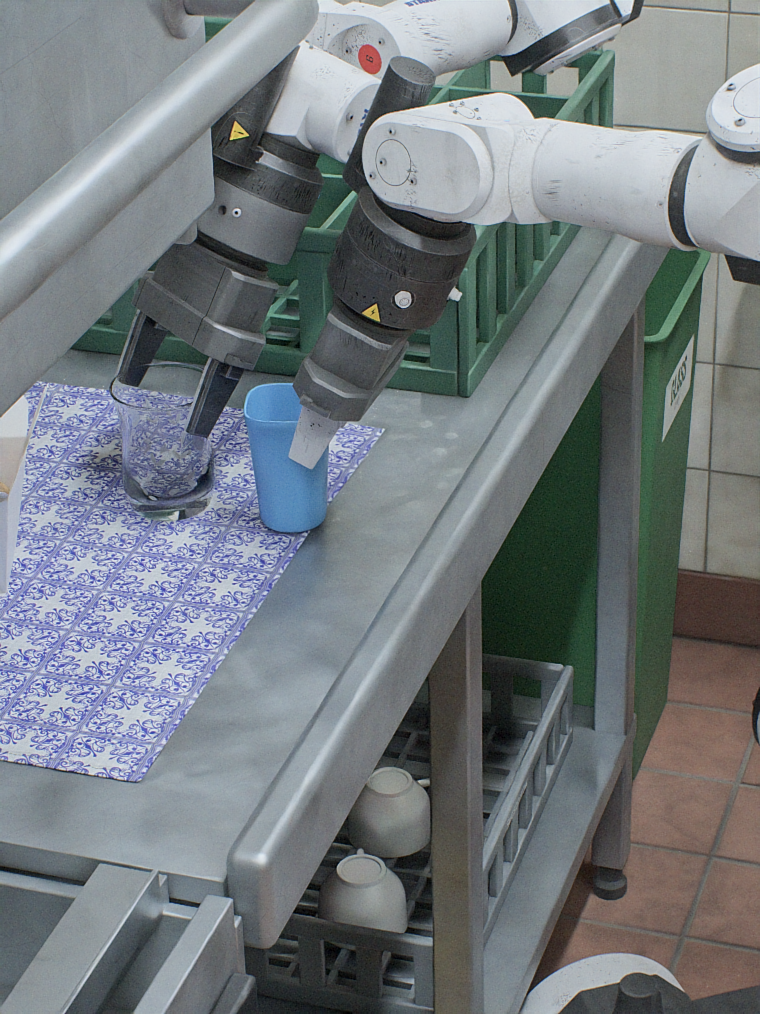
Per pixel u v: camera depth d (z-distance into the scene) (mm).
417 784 2642
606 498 2697
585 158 1643
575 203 1653
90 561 1892
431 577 1823
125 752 1674
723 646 3421
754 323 3200
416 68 1759
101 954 1463
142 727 1699
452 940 2258
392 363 1856
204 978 1502
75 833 1599
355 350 1801
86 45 1144
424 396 2122
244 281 1865
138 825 1605
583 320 2194
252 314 1886
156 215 1248
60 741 1687
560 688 2737
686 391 3041
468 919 2241
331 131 1823
